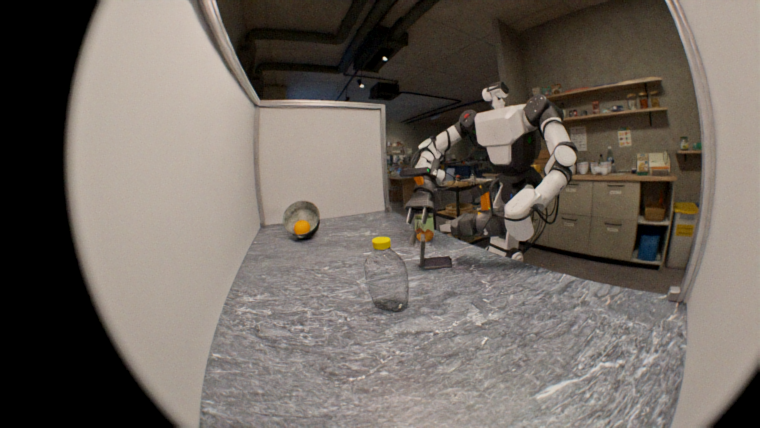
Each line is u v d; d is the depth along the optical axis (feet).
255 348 0.651
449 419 0.480
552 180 2.018
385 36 7.688
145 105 0.315
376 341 1.038
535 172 3.522
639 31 4.873
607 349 0.682
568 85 7.730
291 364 0.657
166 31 0.332
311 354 0.796
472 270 2.040
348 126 4.418
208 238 1.013
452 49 11.357
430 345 1.031
